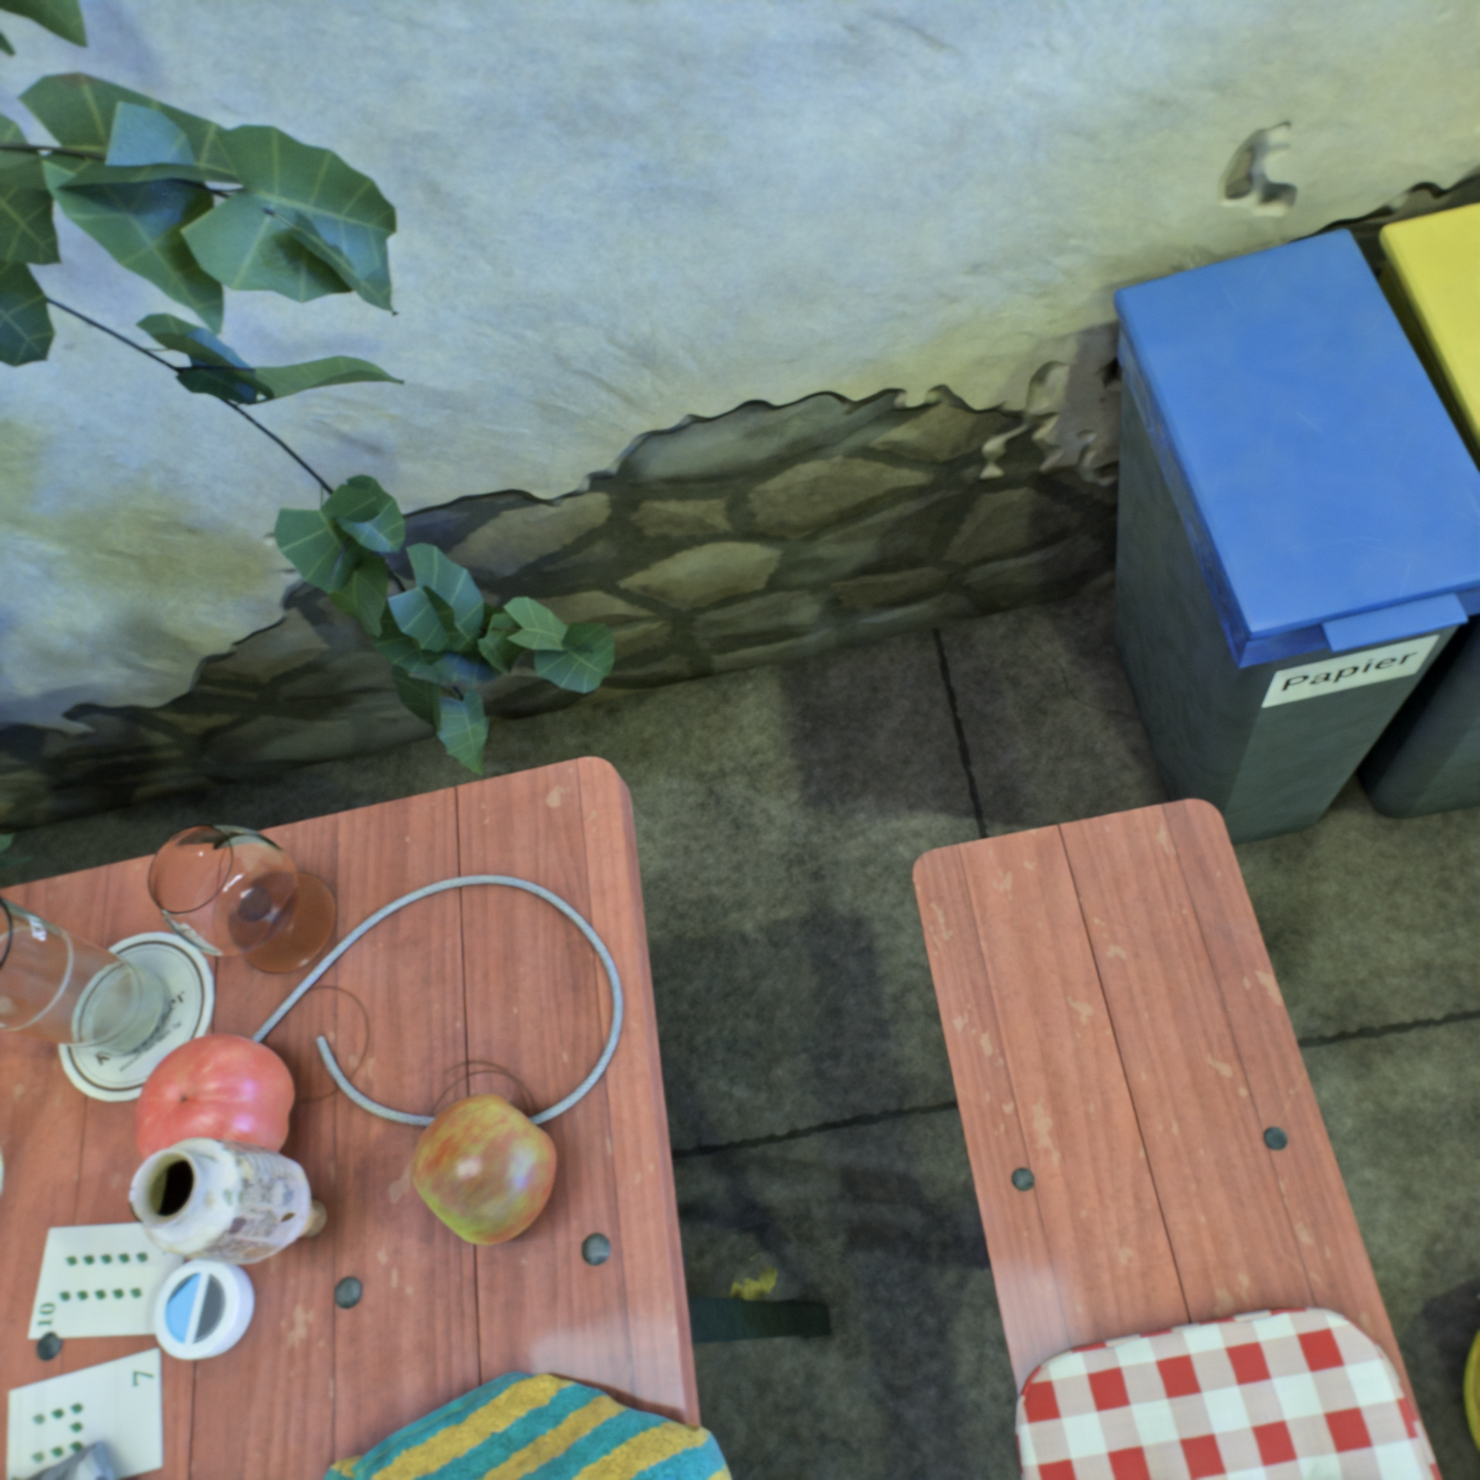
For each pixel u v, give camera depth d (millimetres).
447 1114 660
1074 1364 839
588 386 1188
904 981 1476
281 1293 699
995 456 1363
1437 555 945
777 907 1548
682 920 1566
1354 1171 1296
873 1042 1454
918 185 1035
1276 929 1414
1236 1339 826
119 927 822
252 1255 634
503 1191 634
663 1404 634
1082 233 1105
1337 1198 866
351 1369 673
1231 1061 918
